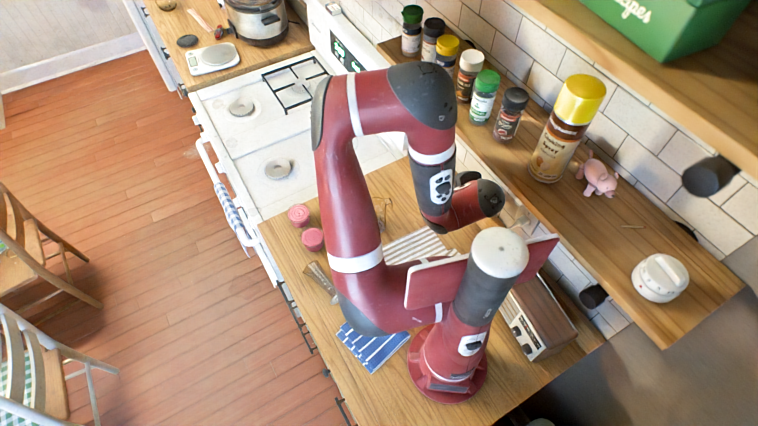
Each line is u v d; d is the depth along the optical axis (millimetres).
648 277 643
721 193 660
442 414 1045
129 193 2551
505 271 589
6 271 1762
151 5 2050
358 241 754
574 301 1121
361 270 776
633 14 447
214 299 2177
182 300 2173
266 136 1598
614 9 465
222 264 2289
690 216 723
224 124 1649
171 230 2407
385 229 1343
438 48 859
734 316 732
